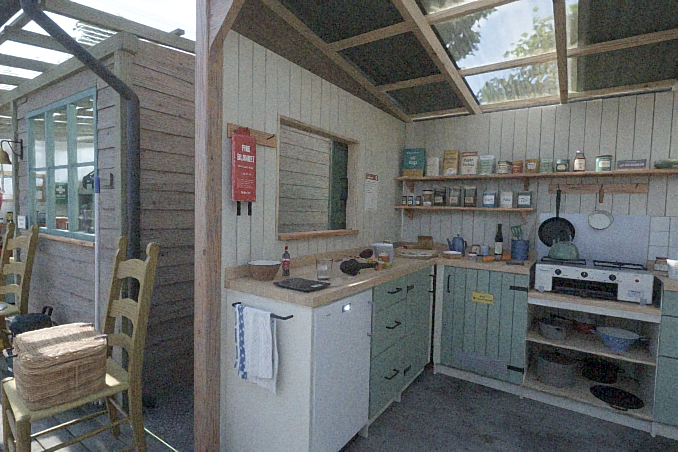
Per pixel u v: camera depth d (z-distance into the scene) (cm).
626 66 237.1
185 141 235.5
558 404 230.5
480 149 301.7
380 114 295.7
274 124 194.2
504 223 292.9
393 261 246.5
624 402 213.8
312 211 352.6
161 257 225.6
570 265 231.2
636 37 203.8
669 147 235.4
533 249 281.6
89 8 181.2
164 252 227.3
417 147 333.0
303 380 147.0
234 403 172.2
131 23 198.3
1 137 537.6
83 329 166.2
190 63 236.0
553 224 271.4
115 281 185.8
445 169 306.0
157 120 219.0
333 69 237.2
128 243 199.5
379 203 302.4
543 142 275.6
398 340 220.3
